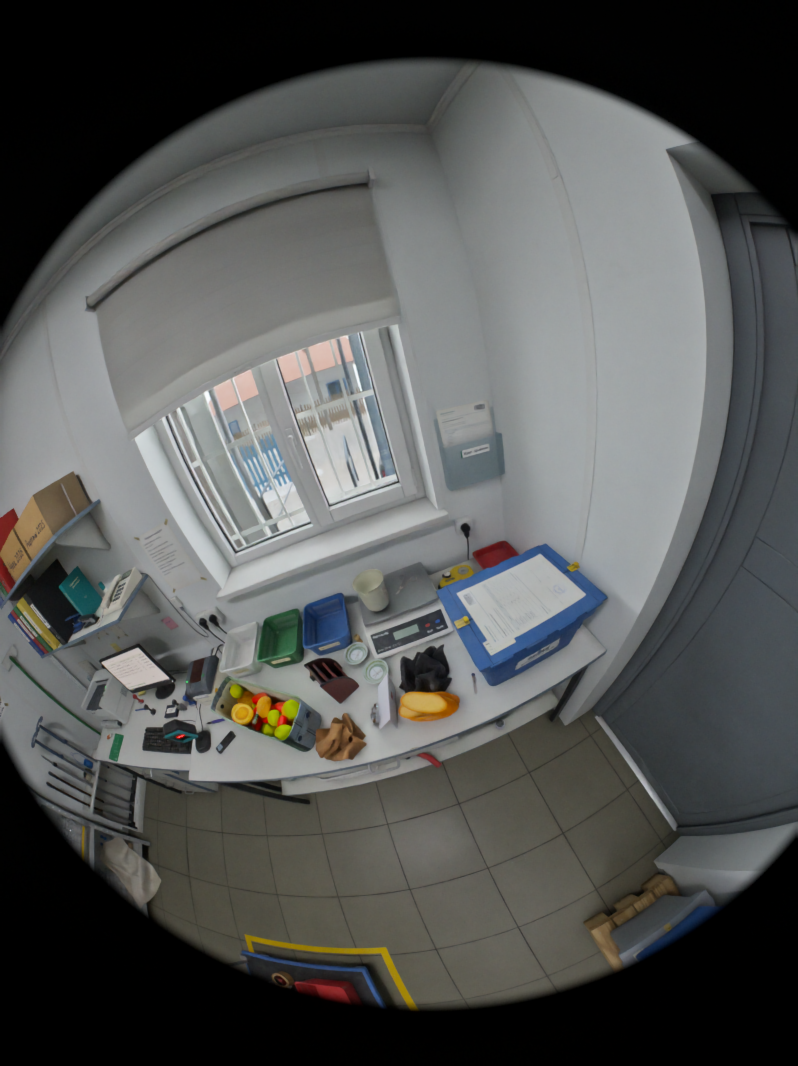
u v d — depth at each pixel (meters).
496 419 0.967
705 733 0.463
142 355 0.427
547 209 0.288
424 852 0.746
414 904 0.490
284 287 0.520
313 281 0.539
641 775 0.777
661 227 0.142
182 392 0.556
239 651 0.994
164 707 0.815
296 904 0.415
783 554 0.257
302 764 0.592
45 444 0.313
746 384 0.243
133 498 0.631
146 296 0.328
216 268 0.398
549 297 0.463
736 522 0.376
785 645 0.238
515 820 0.820
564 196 0.231
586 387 0.511
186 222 0.245
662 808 0.574
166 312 0.398
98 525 0.587
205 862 0.470
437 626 0.925
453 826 0.853
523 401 0.766
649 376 0.348
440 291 0.676
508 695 0.703
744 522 0.353
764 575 0.311
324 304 0.591
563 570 0.740
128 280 0.254
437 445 0.963
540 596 0.685
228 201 0.266
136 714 0.743
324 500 1.058
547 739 1.142
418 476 1.163
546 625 0.609
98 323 0.267
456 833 0.818
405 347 0.752
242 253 0.405
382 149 0.293
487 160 0.265
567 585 0.691
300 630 1.005
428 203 0.475
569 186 0.203
